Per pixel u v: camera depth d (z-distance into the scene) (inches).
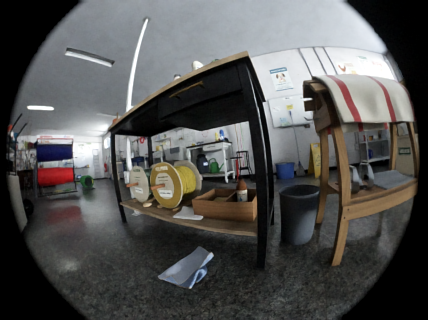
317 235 19.59
